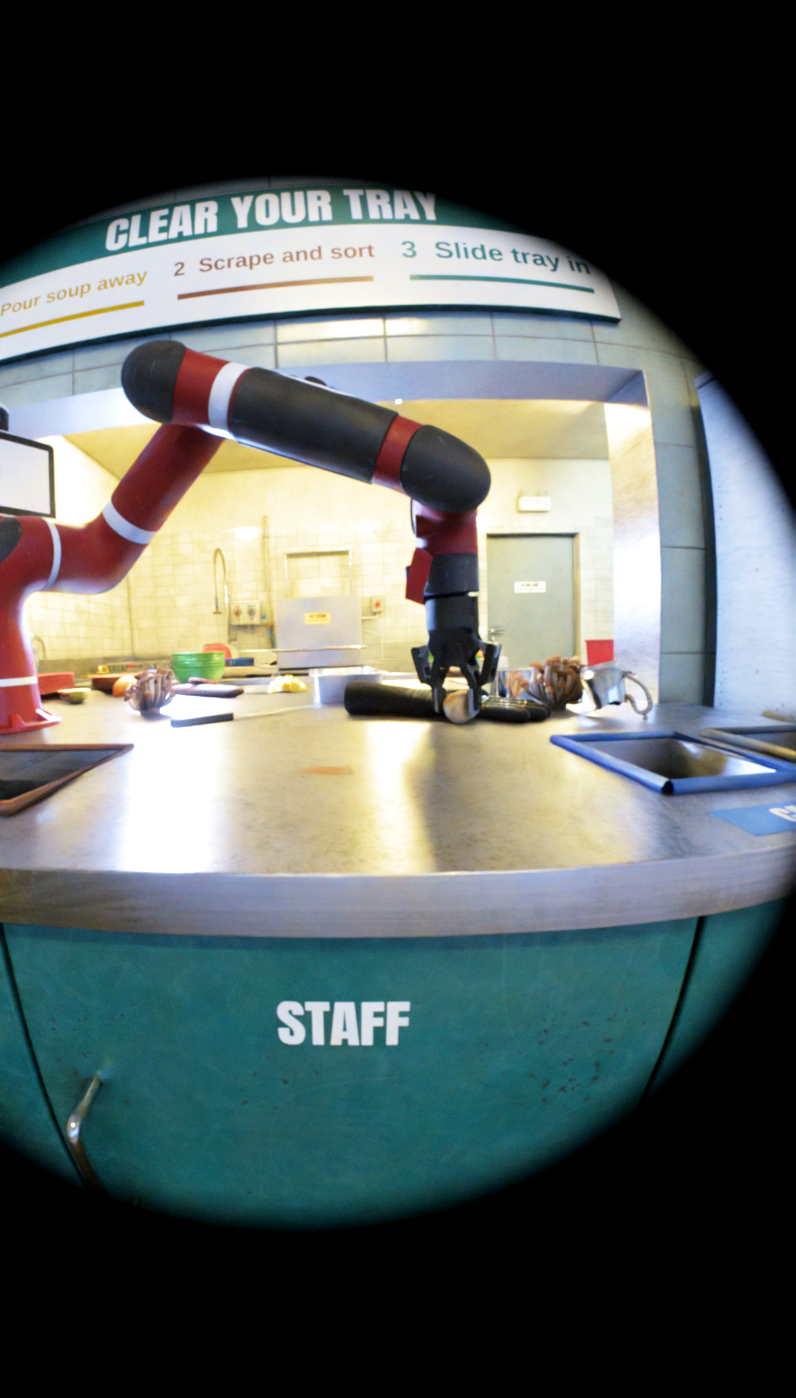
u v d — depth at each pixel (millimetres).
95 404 875
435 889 245
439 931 248
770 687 629
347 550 4292
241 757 533
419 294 743
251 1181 307
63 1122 313
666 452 761
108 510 813
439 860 258
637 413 790
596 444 3669
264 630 4445
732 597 703
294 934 255
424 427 490
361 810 344
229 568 4396
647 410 758
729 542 695
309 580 3845
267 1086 291
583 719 686
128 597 4500
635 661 884
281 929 255
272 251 750
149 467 757
